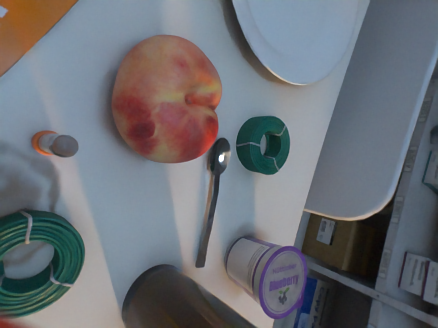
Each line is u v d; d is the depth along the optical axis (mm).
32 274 239
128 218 277
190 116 216
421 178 1174
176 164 301
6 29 216
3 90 221
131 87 211
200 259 322
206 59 229
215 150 323
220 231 340
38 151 218
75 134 247
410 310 1007
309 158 422
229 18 325
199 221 322
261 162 337
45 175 238
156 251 296
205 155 320
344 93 491
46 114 235
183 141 218
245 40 340
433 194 1241
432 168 1167
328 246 1319
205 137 226
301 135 408
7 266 230
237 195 351
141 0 270
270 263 293
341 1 410
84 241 257
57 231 223
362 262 1331
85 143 251
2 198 224
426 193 1206
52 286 224
